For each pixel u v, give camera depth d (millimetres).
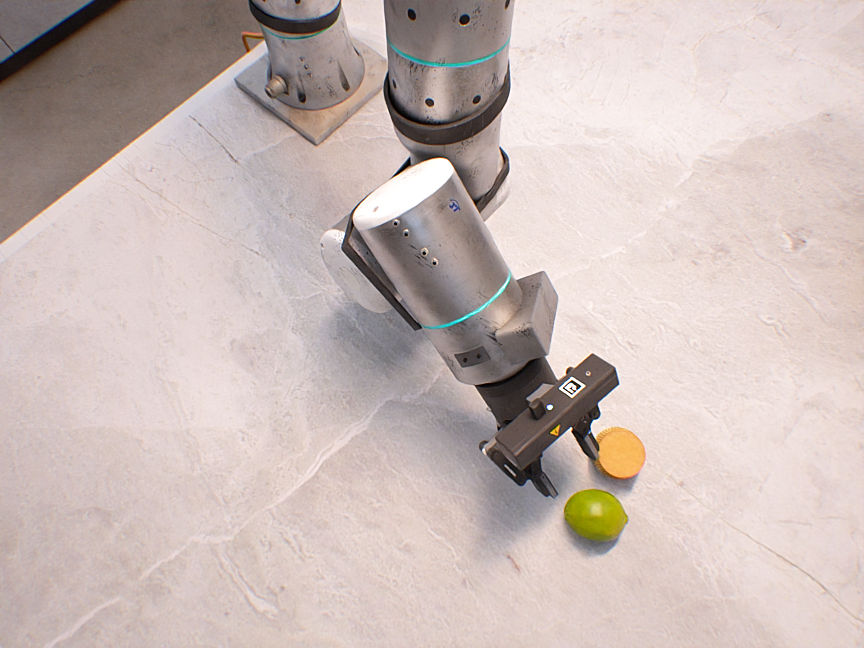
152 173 908
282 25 797
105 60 2122
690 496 703
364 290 573
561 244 839
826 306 790
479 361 521
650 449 725
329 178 895
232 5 2209
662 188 869
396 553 688
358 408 756
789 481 706
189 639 661
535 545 687
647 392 753
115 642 662
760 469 712
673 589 665
